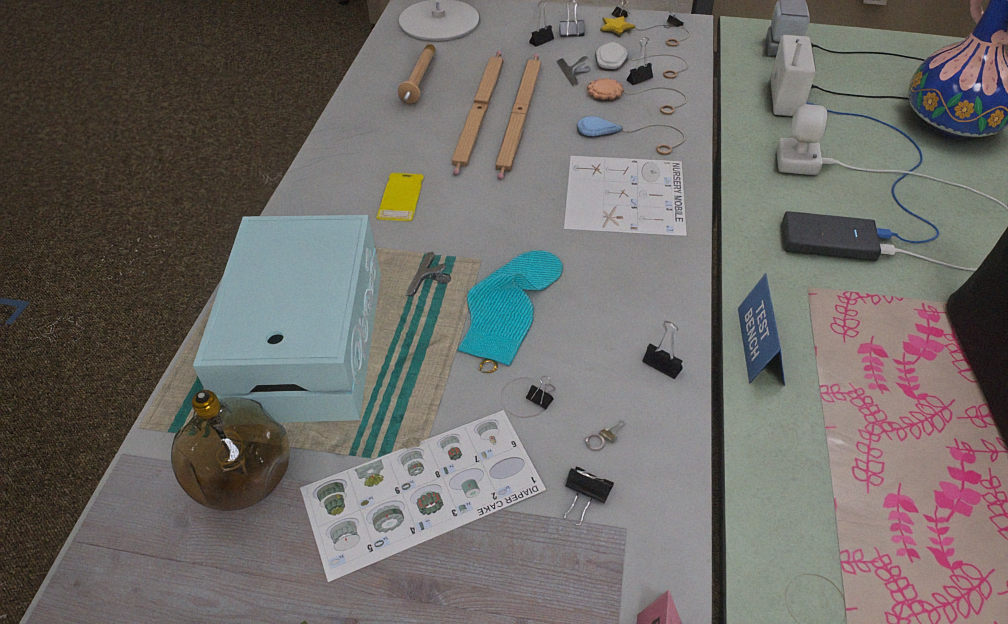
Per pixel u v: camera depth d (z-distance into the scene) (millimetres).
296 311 970
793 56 1429
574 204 1301
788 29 1575
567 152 1401
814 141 1307
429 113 1485
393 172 1360
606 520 909
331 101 1511
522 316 1123
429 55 1591
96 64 3038
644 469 955
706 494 932
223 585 855
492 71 1565
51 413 1908
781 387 1041
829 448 975
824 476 949
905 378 1050
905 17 2686
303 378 934
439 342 1093
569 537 893
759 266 1199
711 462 965
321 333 945
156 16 3302
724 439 985
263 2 3380
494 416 1006
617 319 1124
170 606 838
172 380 1048
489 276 1180
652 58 1621
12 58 3082
